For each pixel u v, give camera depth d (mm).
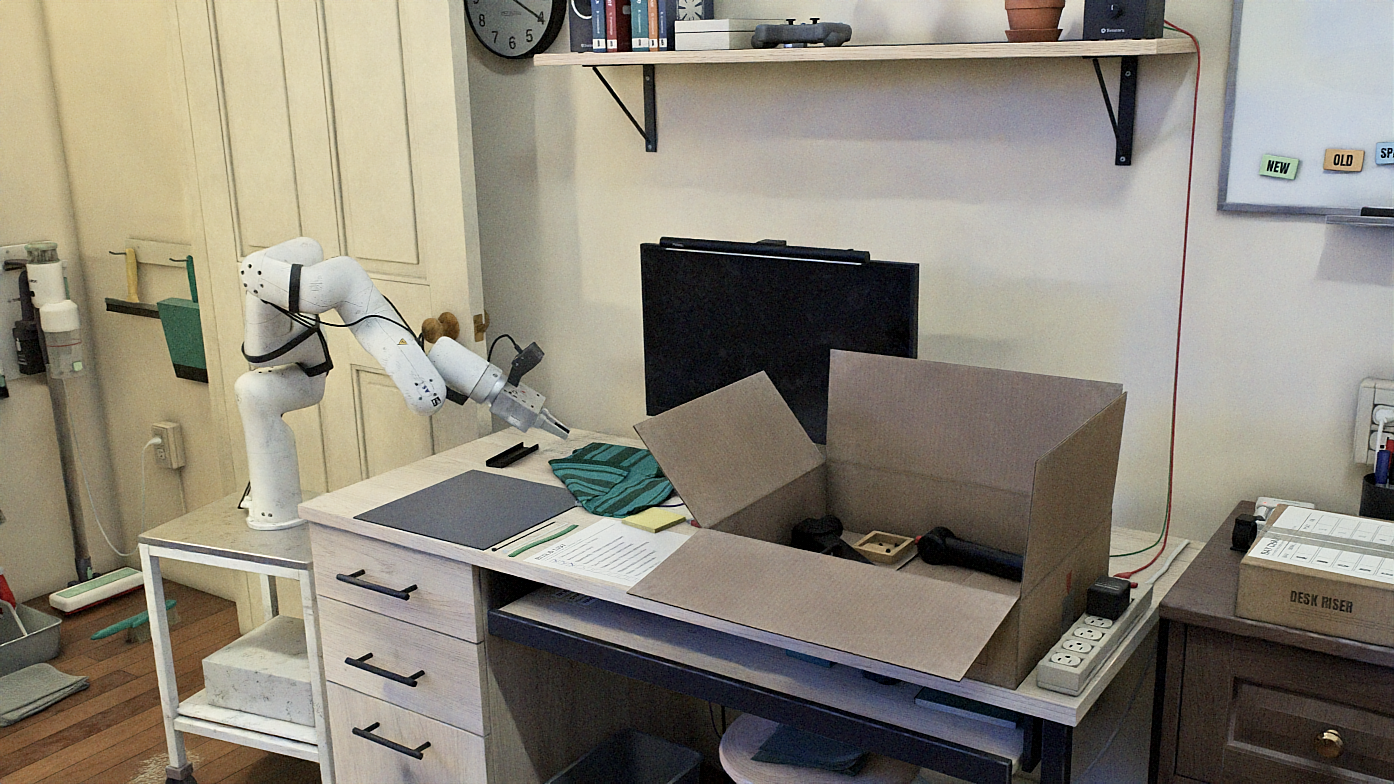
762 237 2453
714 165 2477
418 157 2636
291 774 2828
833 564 1667
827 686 1833
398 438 2880
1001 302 2214
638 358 2690
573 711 2374
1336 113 1854
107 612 3686
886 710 1764
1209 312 2025
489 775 2203
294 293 2290
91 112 3579
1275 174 1910
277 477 2568
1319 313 1937
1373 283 1887
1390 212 1790
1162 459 2120
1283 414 1998
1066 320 2157
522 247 2801
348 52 2693
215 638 3502
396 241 2737
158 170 3469
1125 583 1706
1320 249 1916
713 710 2772
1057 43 1845
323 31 2723
